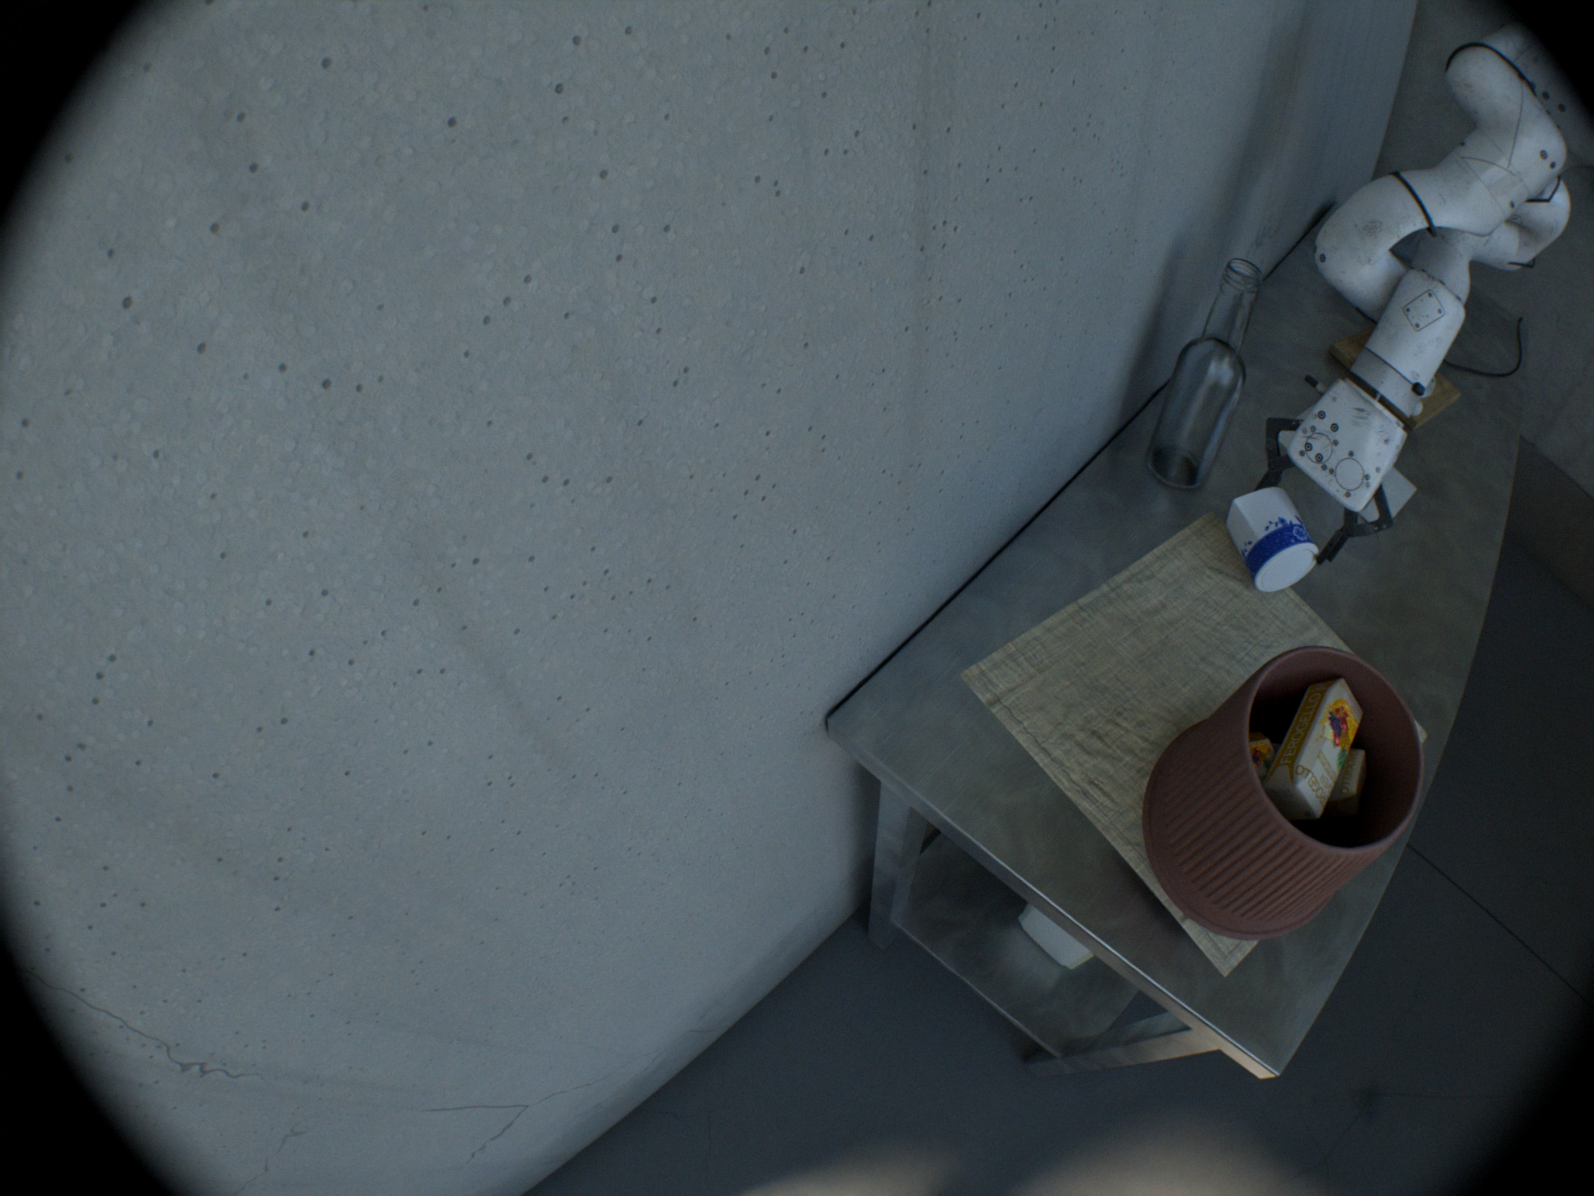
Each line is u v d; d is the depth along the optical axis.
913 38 0.296
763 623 0.509
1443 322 0.541
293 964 0.328
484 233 0.222
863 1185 1.098
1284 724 0.592
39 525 0.143
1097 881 0.582
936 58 0.314
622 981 0.716
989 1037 1.253
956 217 0.405
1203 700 0.667
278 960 0.317
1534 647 1.620
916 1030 1.270
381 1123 0.505
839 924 1.382
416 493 0.260
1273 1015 0.498
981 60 0.336
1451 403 0.903
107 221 0.122
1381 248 0.552
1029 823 0.615
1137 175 0.537
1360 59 0.921
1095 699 0.675
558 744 0.415
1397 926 1.266
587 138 0.227
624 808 0.512
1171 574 0.748
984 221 0.426
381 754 0.313
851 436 0.459
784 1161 1.130
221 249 0.156
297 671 0.255
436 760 0.344
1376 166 1.589
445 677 0.321
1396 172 0.529
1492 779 1.422
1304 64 0.705
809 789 0.773
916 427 0.510
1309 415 0.666
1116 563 0.759
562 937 0.556
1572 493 1.583
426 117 0.181
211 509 0.195
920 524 0.602
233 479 0.197
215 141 0.136
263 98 0.139
